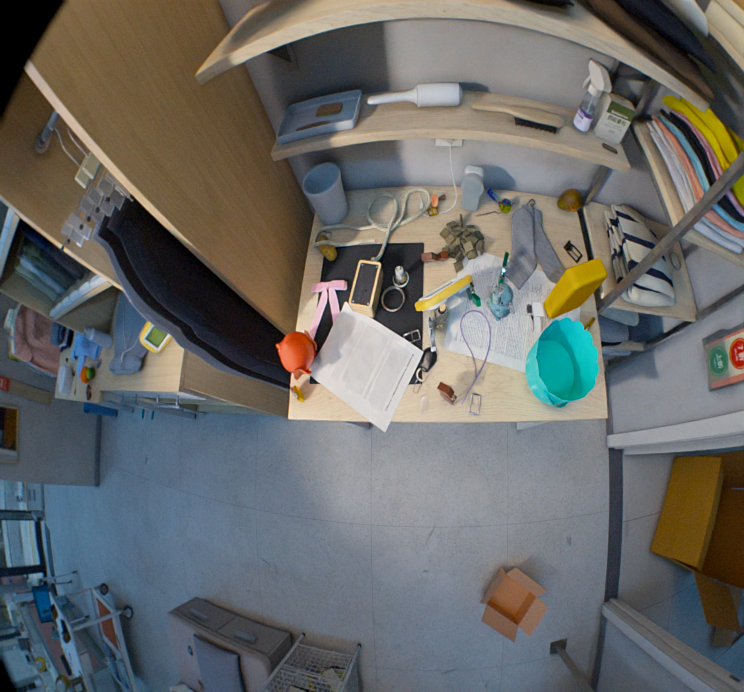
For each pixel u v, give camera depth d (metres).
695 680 0.532
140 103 0.173
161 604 1.298
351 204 0.875
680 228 0.435
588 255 1.187
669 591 1.372
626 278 0.673
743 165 0.223
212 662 0.871
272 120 0.577
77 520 1.315
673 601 1.355
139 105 0.173
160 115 0.226
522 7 0.233
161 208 0.296
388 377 0.772
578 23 0.234
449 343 0.792
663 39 0.206
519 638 1.366
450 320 0.803
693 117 0.337
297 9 0.245
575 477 1.525
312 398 0.766
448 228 0.857
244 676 0.940
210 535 1.433
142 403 1.064
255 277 0.642
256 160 0.559
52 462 0.831
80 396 0.723
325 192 0.713
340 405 0.763
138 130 0.192
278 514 1.477
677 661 0.677
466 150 0.753
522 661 1.337
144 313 0.417
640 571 1.412
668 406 1.031
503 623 1.272
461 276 0.750
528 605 1.334
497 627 1.245
